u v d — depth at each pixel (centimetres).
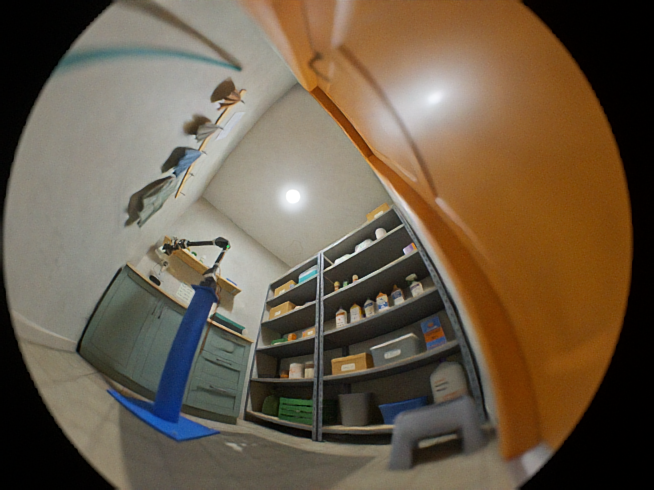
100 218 37.5
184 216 193.7
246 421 111.1
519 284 19.3
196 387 83.4
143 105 27.0
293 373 134.7
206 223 220.6
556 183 5.5
